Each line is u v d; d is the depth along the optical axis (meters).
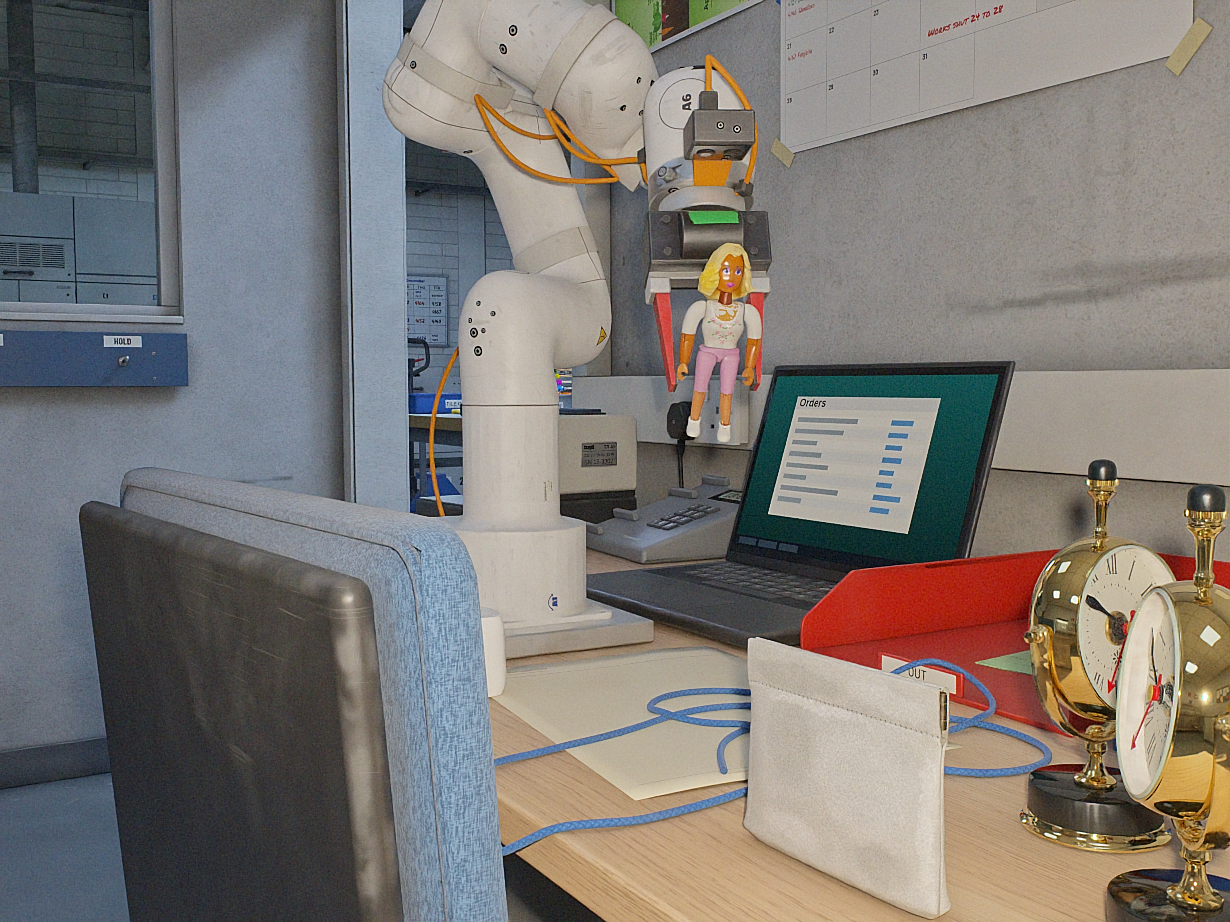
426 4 0.976
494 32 0.944
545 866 0.576
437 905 0.480
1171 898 0.440
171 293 3.030
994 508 1.320
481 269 11.027
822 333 1.554
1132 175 1.160
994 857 0.535
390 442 3.197
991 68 1.296
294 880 0.525
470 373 0.972
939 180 1.372
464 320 0.971
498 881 0.481
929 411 1.134
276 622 0.502
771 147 1.629
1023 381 1.218
